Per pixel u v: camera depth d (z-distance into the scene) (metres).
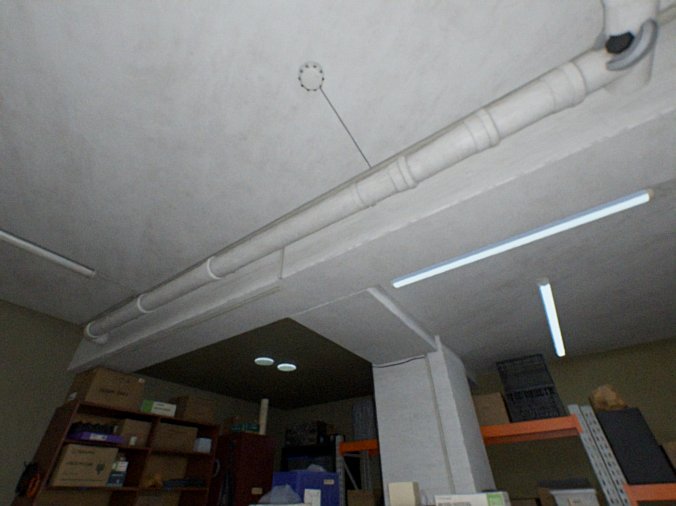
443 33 1.059
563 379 2.877
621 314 2.215
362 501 2.791
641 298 2.030
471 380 3.028
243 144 1.383
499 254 1.608
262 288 1.596
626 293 1.971
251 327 1.964
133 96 1.203
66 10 0.980
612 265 1.713
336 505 1.892
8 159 1.410
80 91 1.182
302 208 1.666
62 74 1.131
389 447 2.209
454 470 1.924
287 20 1.021
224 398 3.738
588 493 2.043
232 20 1.017
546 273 1.762
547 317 2.160
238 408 3.849
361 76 1.166
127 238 1.865
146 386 3.061
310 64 1.107
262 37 1.058
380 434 2.291
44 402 2.394
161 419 2.775
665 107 0.885
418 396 2.276
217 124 1.305
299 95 1.218
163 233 1.837
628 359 2.686
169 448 2.698
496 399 2.647
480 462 2.112
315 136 1.360
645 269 1.753
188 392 3.395
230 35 1.051
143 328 2.133
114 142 1.358
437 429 2.095
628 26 0.779
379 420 2.348
